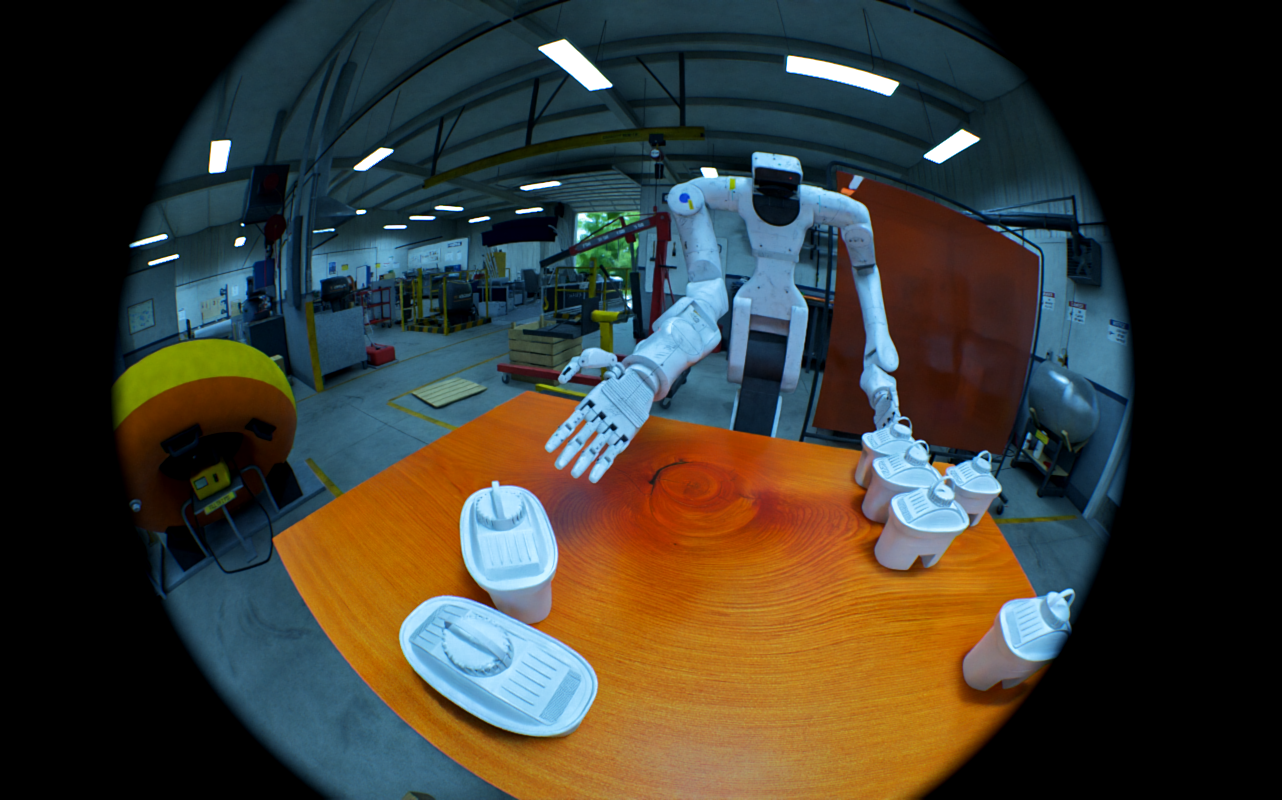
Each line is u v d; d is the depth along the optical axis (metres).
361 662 0.174
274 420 0.835
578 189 10.132
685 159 7.544
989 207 1.980
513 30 1.978
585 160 8.433
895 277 1.279
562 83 3.835
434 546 0.379
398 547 0.358
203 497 0.464
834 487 0.539
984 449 1.203
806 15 1.496
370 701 0.423
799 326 0.779
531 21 2.058
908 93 2.008
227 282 4.653
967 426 1.249
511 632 0.186
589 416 0.426
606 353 0.445
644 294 5.176
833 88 2.895
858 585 0.312
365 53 1.615
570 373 0.403
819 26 1.613
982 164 1.784
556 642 0.203
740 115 4.777
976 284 1.027
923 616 0.220
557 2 0.796
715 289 0.756
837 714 0.148
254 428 0.689
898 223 1.173
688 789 0.108
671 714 0.192
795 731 0.146
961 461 1.584
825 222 0.679
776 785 0.093
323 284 2.847
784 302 0.787
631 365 0.491
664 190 4.557
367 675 0.162
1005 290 0.919
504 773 0.113
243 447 0.825
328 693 0.361
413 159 6.603
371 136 4.366
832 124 4.013
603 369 2.155
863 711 0.138
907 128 2.926
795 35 2.020
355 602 0.245
